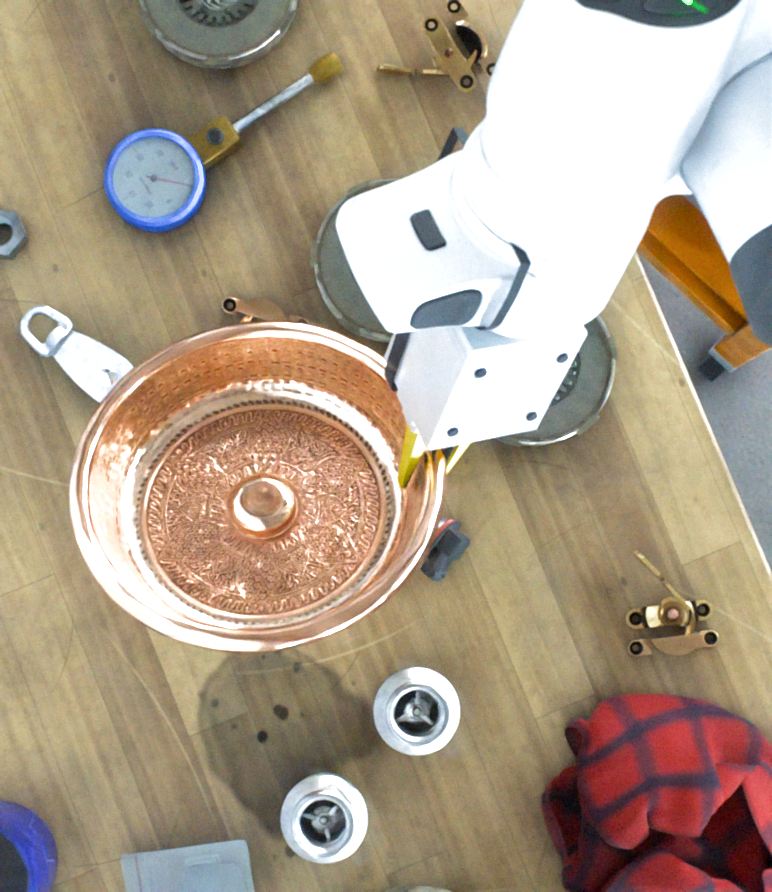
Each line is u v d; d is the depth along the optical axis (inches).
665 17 25.15
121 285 46.23
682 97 26.08
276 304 46.26
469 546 45.83
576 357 45.25
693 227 73.83
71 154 46.48
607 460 46.07
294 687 45.47
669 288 82.36
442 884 45.13
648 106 26.01
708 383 82.03
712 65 25.91
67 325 45.54
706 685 45.65
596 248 28.58
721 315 74.07
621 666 45.65
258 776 45.27
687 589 45.84
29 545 45.65
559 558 45.85
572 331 31.78
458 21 45.97
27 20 46.75
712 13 25.30
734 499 46.04
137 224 45.53
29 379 45.99
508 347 31.19
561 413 45.04
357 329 45.12
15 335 46.08
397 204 29.55
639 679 45.63
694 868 43.74
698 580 45.86
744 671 45.69
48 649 45.44
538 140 26.96
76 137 46.52
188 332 46.16
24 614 45.50
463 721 45.47
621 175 27.07
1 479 45.77
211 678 45.45
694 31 25.21
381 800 45.28
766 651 45.74
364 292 29.27
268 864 45.10
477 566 45.79
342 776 45.31
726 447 81.81
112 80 46.66
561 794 45.06
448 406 32.11
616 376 46.25
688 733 44.46
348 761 45.34
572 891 44.90
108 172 45.51
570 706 45.55
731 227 27.59
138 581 35.65
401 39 46.88
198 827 45.14
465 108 46.76
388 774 45.33
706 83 26.17
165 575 36.00
